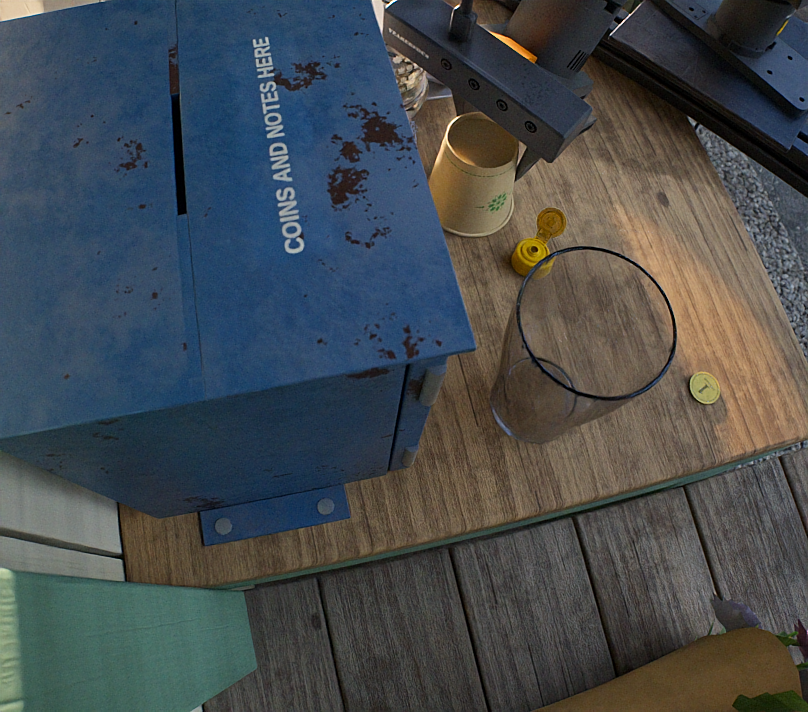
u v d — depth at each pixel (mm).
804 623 527
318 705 485
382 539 406
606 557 544
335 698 488
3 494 260
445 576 531
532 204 512
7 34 255
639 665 509
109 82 246
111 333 203
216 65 251
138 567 388
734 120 532
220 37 258
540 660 508
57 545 323
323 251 219
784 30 563
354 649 504
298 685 490
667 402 453
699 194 530
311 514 406
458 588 541
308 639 505
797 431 451
